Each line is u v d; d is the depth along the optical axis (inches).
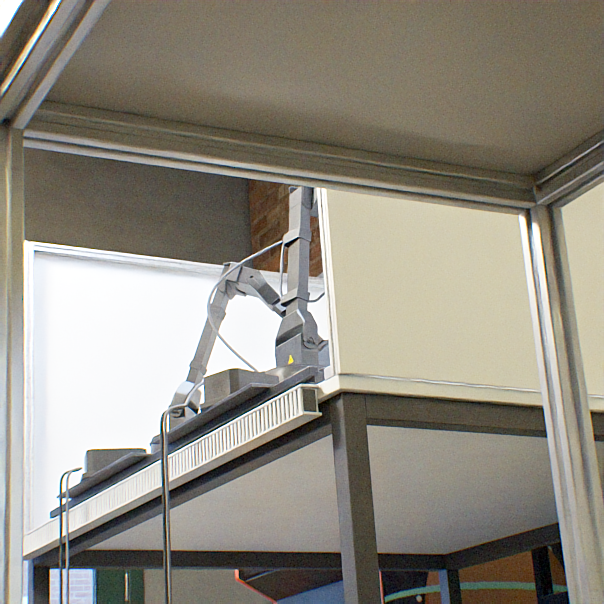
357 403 76.15
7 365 43.05
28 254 126.29
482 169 54.17
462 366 79.78
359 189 52.20
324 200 79.08
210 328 110.38
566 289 54.12
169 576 84.43
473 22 43.55
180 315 132.82
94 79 45.36
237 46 43.94
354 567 72.92
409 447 90.40
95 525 103.29
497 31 44.19
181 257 241.10
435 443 89.80
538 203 54.81
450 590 135.69
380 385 76.81
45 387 123.77
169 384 129.88
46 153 235.42
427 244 81.42
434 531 123.20
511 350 81.97
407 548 131.56
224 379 87.56
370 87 47.17
